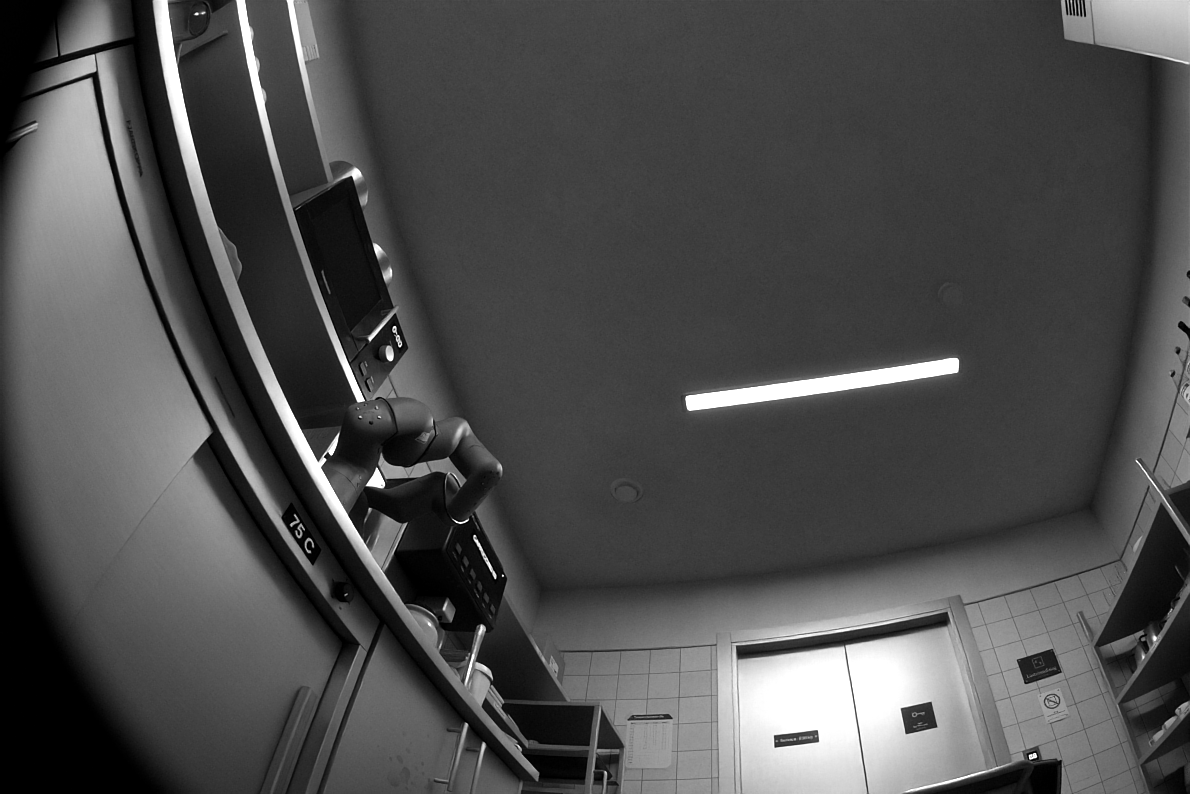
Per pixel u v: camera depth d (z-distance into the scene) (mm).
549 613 3176
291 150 1405
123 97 484
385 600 914
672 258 2419
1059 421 2758
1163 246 2159
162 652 476
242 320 685
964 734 2174
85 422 430
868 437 2797
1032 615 2558
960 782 998
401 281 2351
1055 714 2035
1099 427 2779
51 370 387
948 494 2967
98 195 464
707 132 2191
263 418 743
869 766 2163
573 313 2535
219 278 643
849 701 2495
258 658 648
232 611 629
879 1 1939
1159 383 2306
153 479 525
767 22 1998
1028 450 2840
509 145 2218
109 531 434
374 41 2010
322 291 1231
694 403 2661
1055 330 2524
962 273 2415
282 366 1271
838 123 2159
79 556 378
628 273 2451
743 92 2120
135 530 495
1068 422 2761
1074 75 1997
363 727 781
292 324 1218
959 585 2861
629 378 2671
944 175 2230
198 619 560
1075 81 2008
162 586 515
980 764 2012
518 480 2957
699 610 3073
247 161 1043
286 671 697
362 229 1420
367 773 740
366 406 1123
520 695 2473
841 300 2485
